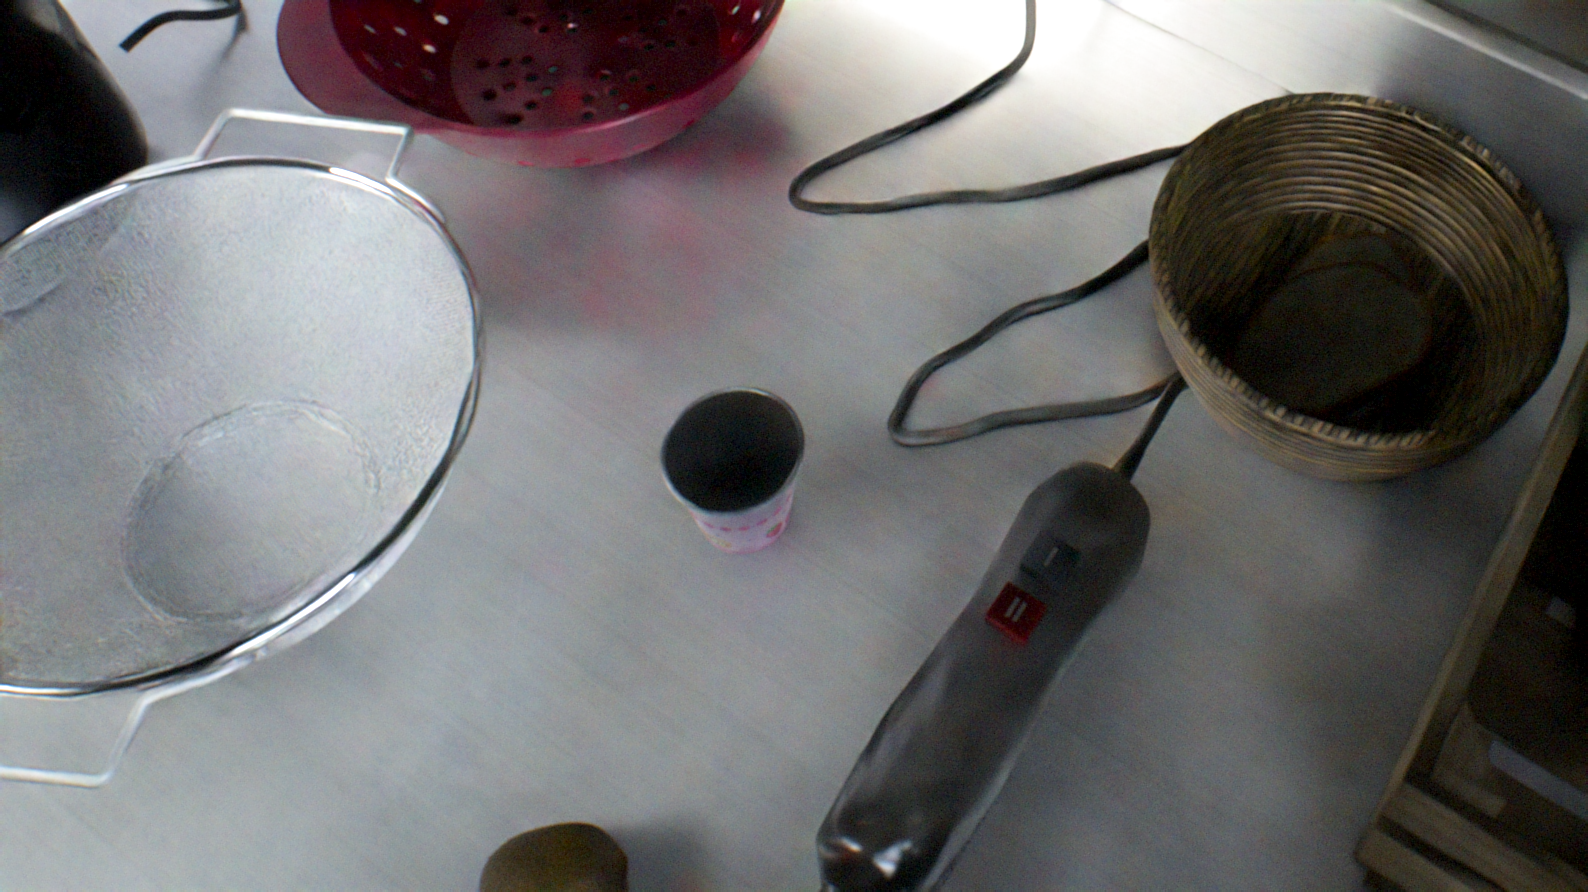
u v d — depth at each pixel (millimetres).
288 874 646
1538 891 584
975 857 666
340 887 644
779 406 734
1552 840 676
